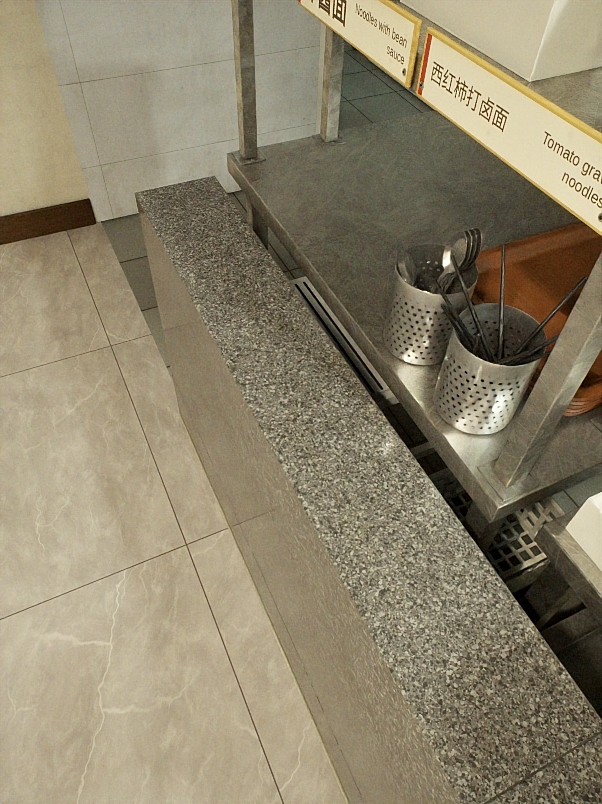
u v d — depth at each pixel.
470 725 0.633
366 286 1.005
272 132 2.526
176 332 1.356
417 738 0.653
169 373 1.944
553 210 1.165
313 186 1.201
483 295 0.941
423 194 1.191
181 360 1.428
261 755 1.260
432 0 0.669
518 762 0.612
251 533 1.279
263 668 1.370
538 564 1.427
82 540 1.561
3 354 1.980
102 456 1.731
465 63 0.556
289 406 0.904
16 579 1.490
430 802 0.685
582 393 0.788
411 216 1.141
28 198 2.286
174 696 1.328
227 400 1.049
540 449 0.704
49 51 1.981
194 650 1.391
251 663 1.376
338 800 1.214
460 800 0.591
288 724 1.298
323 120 1.285
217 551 1.550
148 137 2.317
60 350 1.998
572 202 0.494
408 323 0.836
